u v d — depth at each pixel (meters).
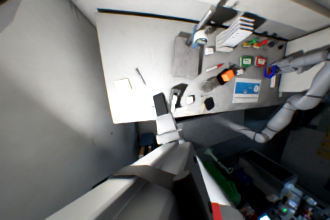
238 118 0.947
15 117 0.177
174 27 0.444
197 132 0.856
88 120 0.402
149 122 1.428
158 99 0.099
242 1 0.336
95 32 0.492
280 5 0.347
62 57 0.295
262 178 1.626
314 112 1.896
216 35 0.503
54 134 0.253
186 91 0.535
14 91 0.179
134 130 1.234
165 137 0.085
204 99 0.575
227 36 0.435
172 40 0.456
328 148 1.723
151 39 0.433
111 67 0.420
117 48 0.408
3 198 0.148
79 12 0.375
